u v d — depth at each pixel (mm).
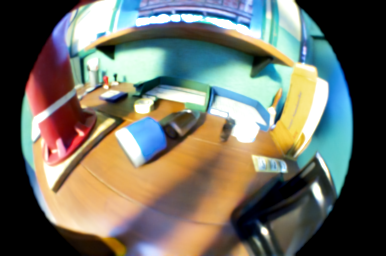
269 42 232
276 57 172
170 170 152
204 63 391
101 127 173
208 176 152
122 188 111
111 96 296
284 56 152
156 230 78
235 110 332
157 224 85
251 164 179
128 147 110
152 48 383
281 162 176
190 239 74
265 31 212
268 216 60
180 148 191
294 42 163
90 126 154
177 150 186
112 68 470
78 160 111
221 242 69
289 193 91
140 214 90
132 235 64
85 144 130
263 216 67
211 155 188
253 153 205
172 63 417
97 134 156
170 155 175
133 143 115
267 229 53
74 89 114
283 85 329
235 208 105
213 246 65
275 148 229
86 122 160
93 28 242
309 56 131
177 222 91
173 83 438
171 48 374
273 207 64
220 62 372
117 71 480
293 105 176
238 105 380
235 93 402
